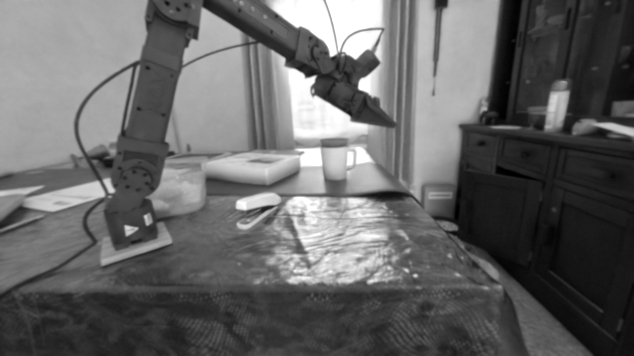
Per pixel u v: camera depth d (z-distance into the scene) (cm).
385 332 28.1
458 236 144.7
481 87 175.2
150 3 32.6
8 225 48.0
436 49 172.4
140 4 171.8
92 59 137.7
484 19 165.2
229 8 38.3
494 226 128.5
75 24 129.1
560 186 100.5
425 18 168.6
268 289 27.3
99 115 141.2
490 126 149.6
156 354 29.3
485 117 162.6
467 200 137.0
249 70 175.0
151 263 33.3
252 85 180.4
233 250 35.9
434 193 187.5
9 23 103.2
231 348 28.7
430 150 189.2
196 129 204.5
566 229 99.0
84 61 133.4
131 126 33.9
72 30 127.6
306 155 111.7
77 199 61.7
